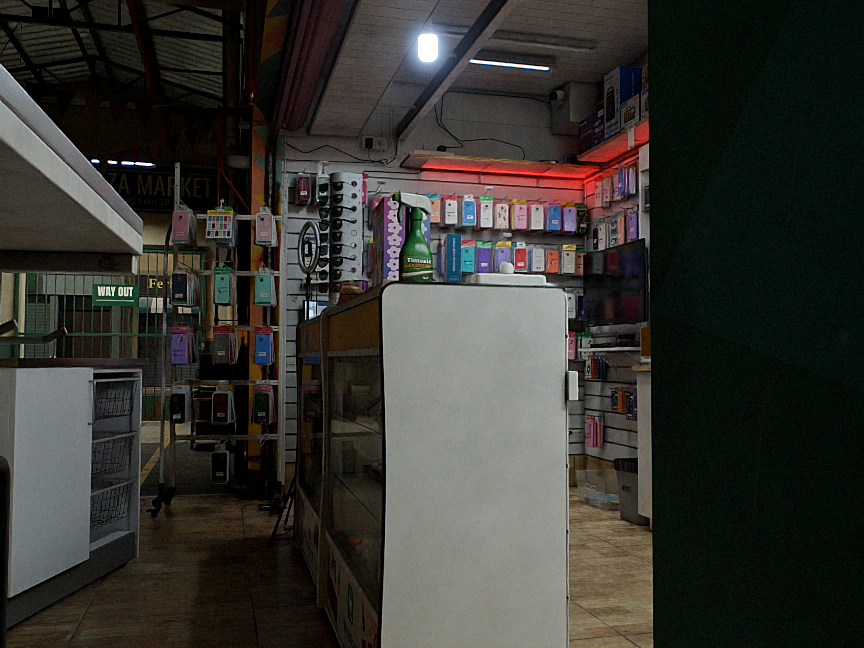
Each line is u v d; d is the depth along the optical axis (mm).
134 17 7142
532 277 1960
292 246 5257
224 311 11620
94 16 9169
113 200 534
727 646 262
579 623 2725
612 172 5361
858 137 211
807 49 230
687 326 288
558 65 5168
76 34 9543
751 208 254
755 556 249
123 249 618
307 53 3954
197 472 6333
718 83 272
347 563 2342
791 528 234
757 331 250
